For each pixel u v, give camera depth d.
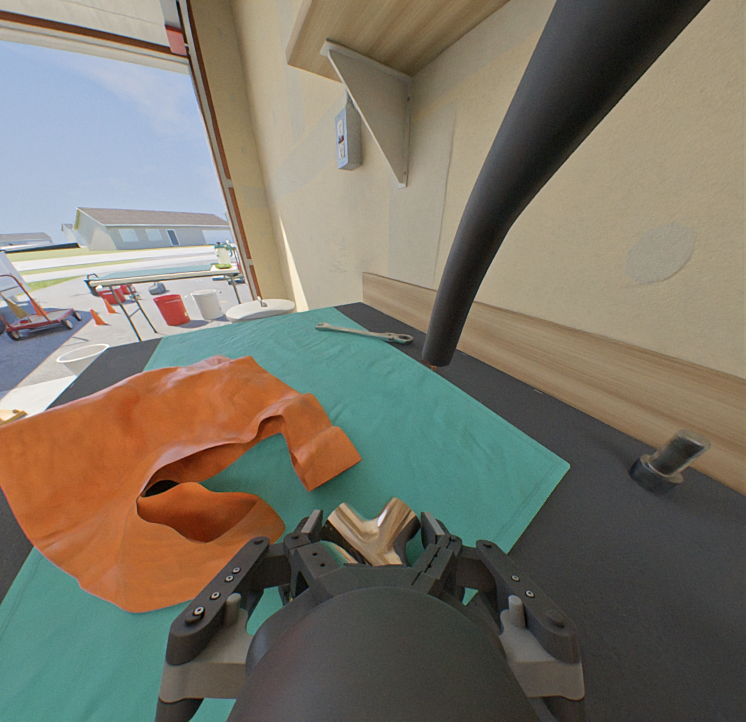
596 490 0.191
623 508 0.177
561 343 0.294
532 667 0.061
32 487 0.156
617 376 0.252
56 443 0.176
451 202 0.396
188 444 0.195
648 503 0.180
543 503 0.182
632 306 0.239
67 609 0.121
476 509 0.178
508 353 0.364
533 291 0.323
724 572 0.136
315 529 0.134
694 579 0.135
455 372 0.364
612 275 0.246
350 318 0.598
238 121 1.500
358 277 0.787
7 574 0.134
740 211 0.165
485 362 0.408
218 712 0.095
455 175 0.375
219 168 1.489
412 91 0.395
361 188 0.621
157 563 0.125
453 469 0.210
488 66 0.285
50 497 0.161
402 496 0.188
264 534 0.149
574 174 0.248
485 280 0.383
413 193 0.465
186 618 0.063
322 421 0.261
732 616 0.118
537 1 0.224
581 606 0.128
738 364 0.186
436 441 0.240
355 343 0.456
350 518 0.148
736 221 0.168
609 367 0.257
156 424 0.244
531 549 0.155
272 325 0.548
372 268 0.690
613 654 0.110
